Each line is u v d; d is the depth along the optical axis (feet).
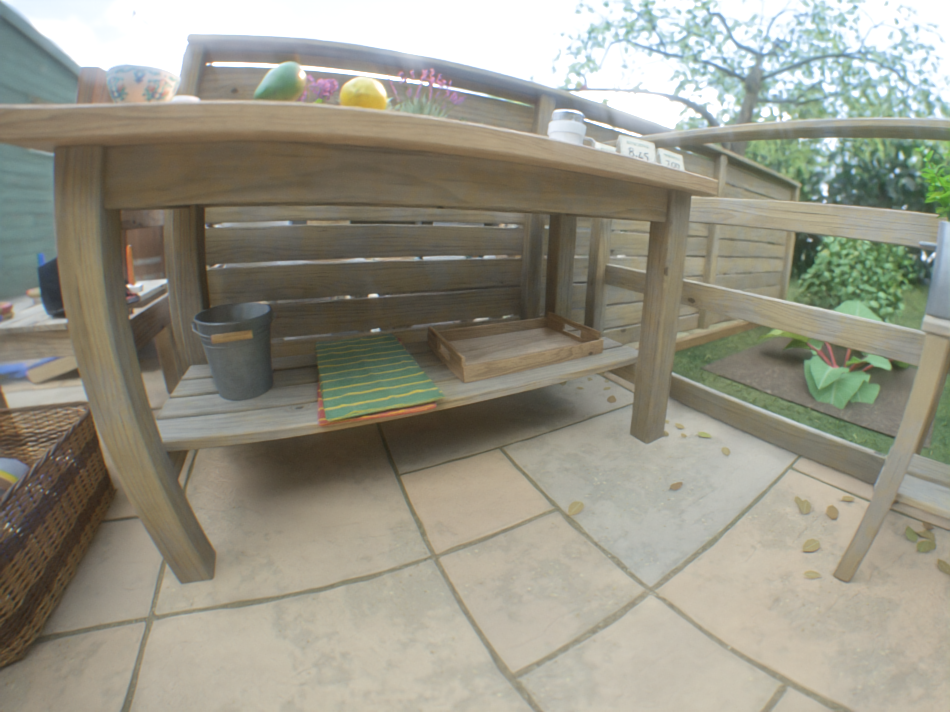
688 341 7.320
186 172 0.933
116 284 0.746
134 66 0.542
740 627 1.558
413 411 2.140
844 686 1.051
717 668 1.295
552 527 2.322
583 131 3.190
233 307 1.926
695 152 7.015
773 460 3.318
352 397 2.044
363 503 2.124
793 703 1.020
